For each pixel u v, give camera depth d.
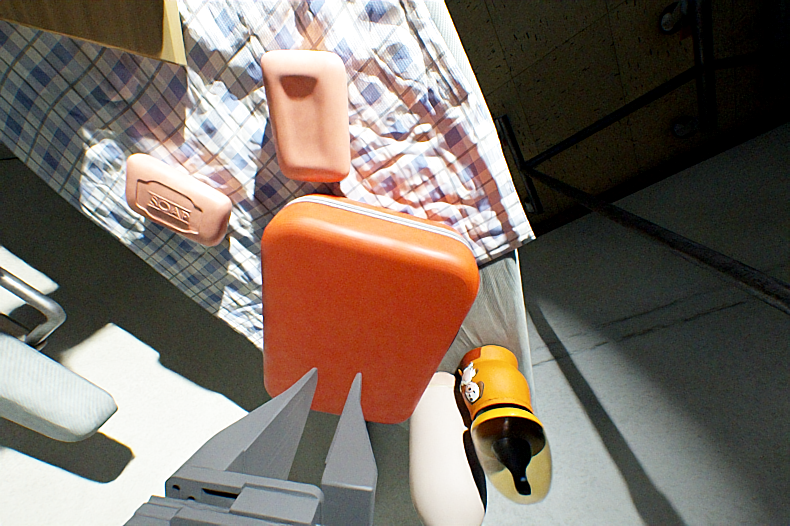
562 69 0.883
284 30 0.191
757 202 0.687
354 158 0.233
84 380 0.270
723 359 0.495
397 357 0.246
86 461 0.350
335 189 0.249
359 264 0.194
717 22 0.796
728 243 0.650
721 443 0.422
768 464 0.383
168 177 0.232
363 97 0.209
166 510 0.090
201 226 0.251
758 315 0.515
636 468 0.452
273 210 0.265
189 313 0.543
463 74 0.198
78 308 0.408
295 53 0.179
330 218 0.192
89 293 0.427
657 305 0.632
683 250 0.366
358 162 0.235
